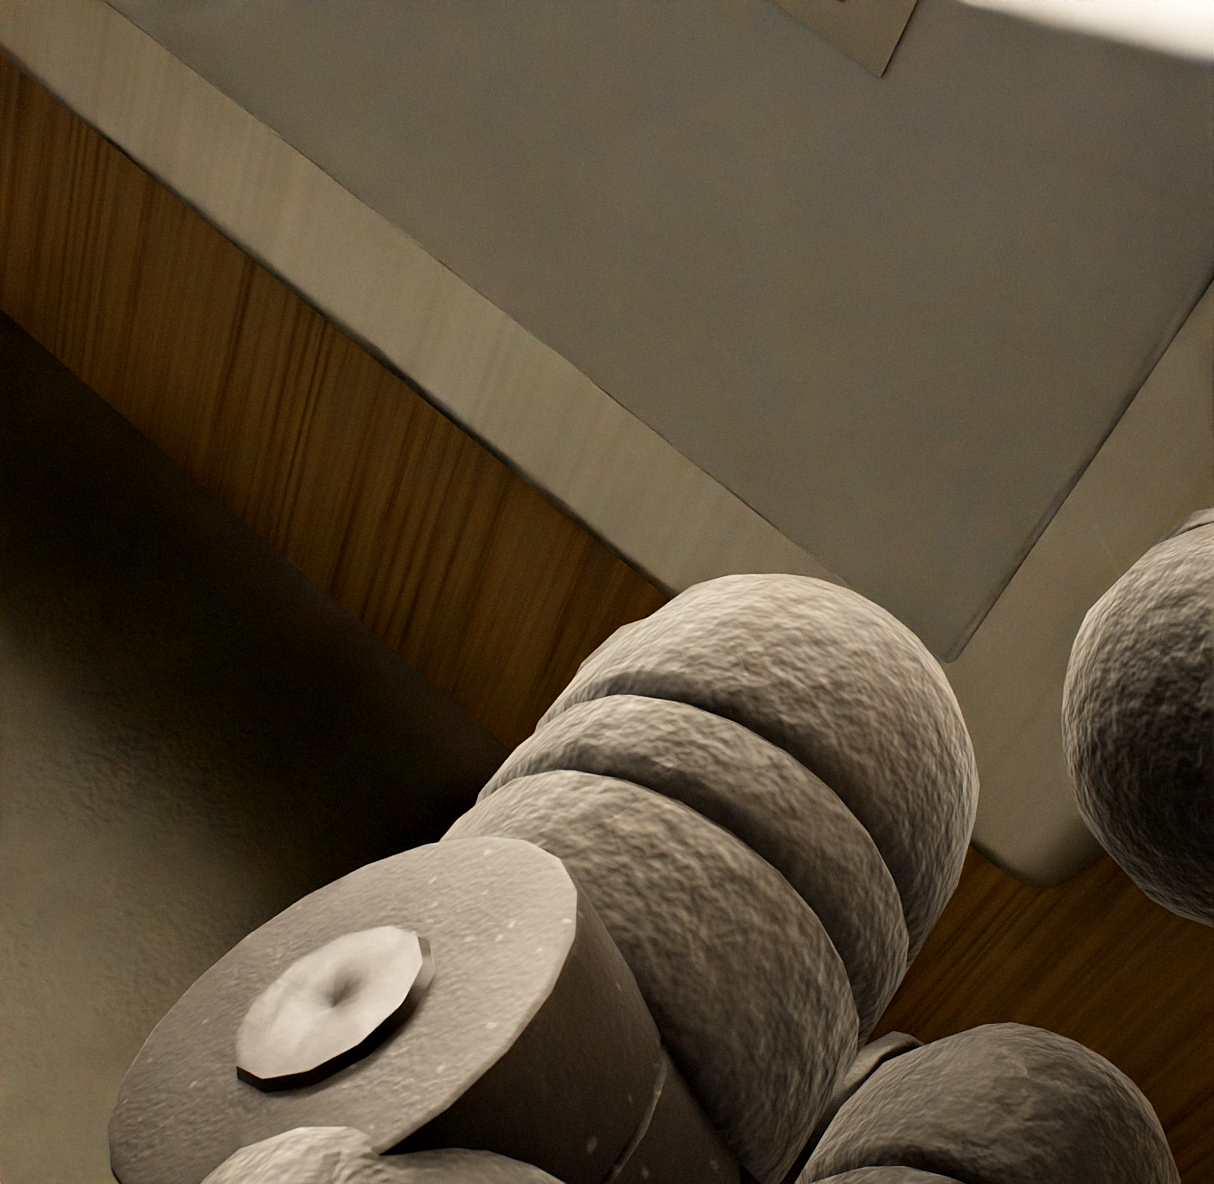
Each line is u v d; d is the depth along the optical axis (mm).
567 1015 75
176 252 268
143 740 294
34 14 225
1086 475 172
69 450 321
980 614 186
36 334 300
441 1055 74
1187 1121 238
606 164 185
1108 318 161
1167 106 148
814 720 91
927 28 157
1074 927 233
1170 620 105
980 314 168
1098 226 157
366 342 221
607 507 211
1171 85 147
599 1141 75
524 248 197
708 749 89
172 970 274
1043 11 150
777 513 195
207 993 86
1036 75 153
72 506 315
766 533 199
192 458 292
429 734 309
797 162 171
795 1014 85
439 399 218
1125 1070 240
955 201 164
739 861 85
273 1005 82
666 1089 79
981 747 196
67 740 291
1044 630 184
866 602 100
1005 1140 104
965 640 189
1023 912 237
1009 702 191
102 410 327
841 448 186
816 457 188
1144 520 170
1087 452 169
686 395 194
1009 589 184
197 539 318
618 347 196
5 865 276
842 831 89
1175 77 146
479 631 272
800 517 193
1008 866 203
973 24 154
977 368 172
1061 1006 241
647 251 187
